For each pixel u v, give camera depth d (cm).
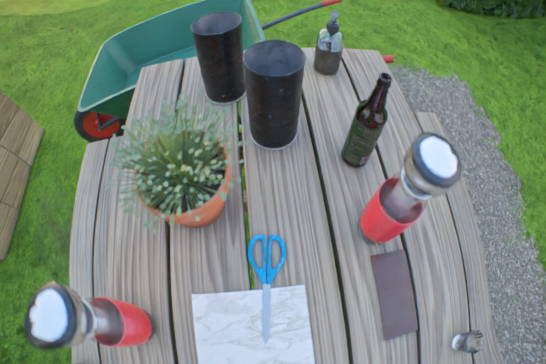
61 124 157.8
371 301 45.5
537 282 113.2
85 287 71.5
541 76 208.7
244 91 63.7
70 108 164.4
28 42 217.0
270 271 47.1
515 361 95.8
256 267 47.3
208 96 62.7
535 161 154.1
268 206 52.7
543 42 242.6
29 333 18.1
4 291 105.8
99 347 64.3
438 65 190.4
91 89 99.3
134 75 127.4
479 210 134.5
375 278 46.7
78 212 82.4
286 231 50.8
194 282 46.5
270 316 44.1
